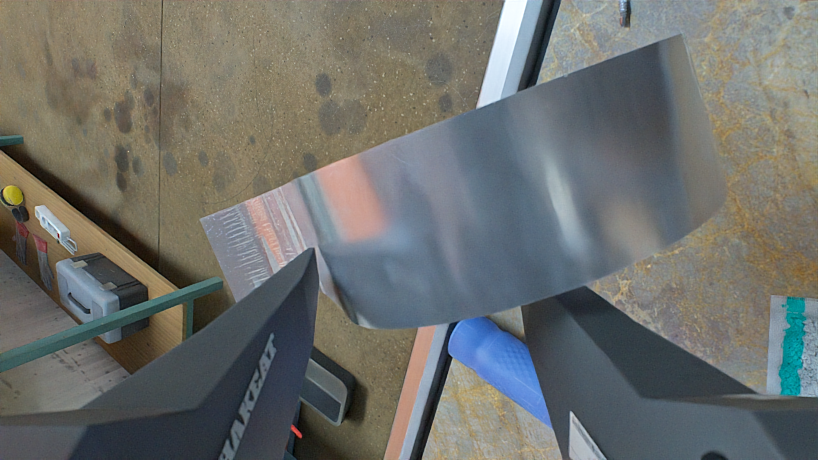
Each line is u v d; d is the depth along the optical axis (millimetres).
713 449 58
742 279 245
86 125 2529
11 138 2931
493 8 1276
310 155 1737
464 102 1381
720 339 256
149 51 2097
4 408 2245
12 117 3001
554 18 265
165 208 2309
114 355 2555
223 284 2200
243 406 85
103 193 2596
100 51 2302
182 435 68
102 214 2656
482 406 349
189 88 2010
